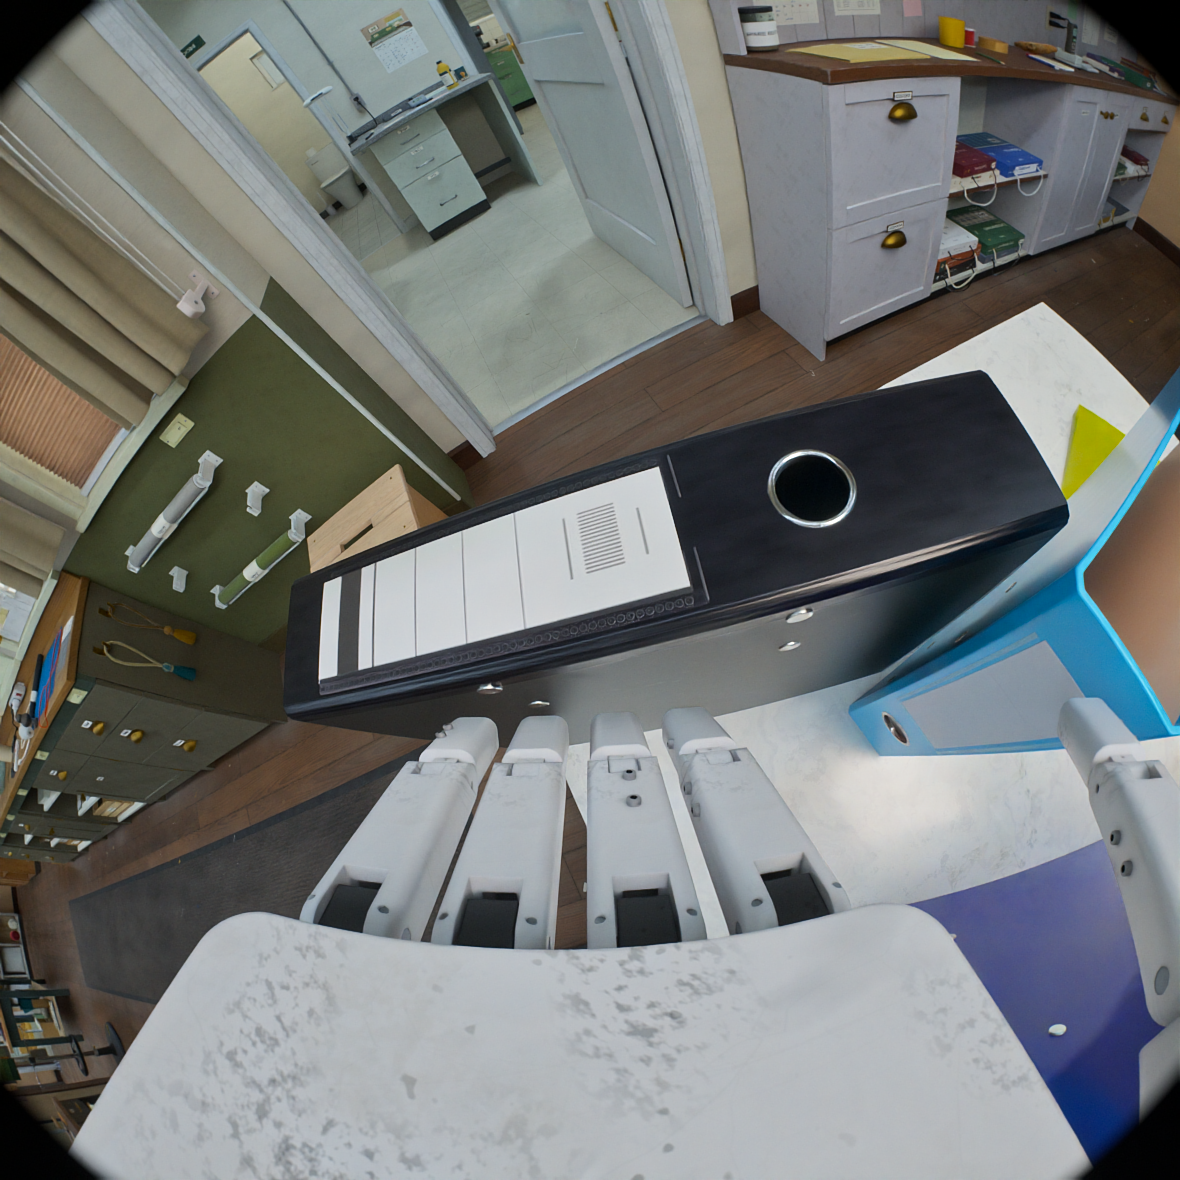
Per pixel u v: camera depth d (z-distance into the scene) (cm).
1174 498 12.0
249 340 71.5
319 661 18.0
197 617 124.7
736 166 93.9
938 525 12.0
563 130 130.8
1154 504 14.5
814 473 18.9
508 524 17.0
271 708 142.9
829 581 12.8
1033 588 10.6
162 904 142.9
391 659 16.7
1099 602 15.4
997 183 75.0
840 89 50.9
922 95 50.6
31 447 56.8
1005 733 13.3
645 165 100.6
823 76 48.7
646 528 15.2
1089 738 5.9
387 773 126.7
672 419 136.9
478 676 15.5
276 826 133.8
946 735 18.8
